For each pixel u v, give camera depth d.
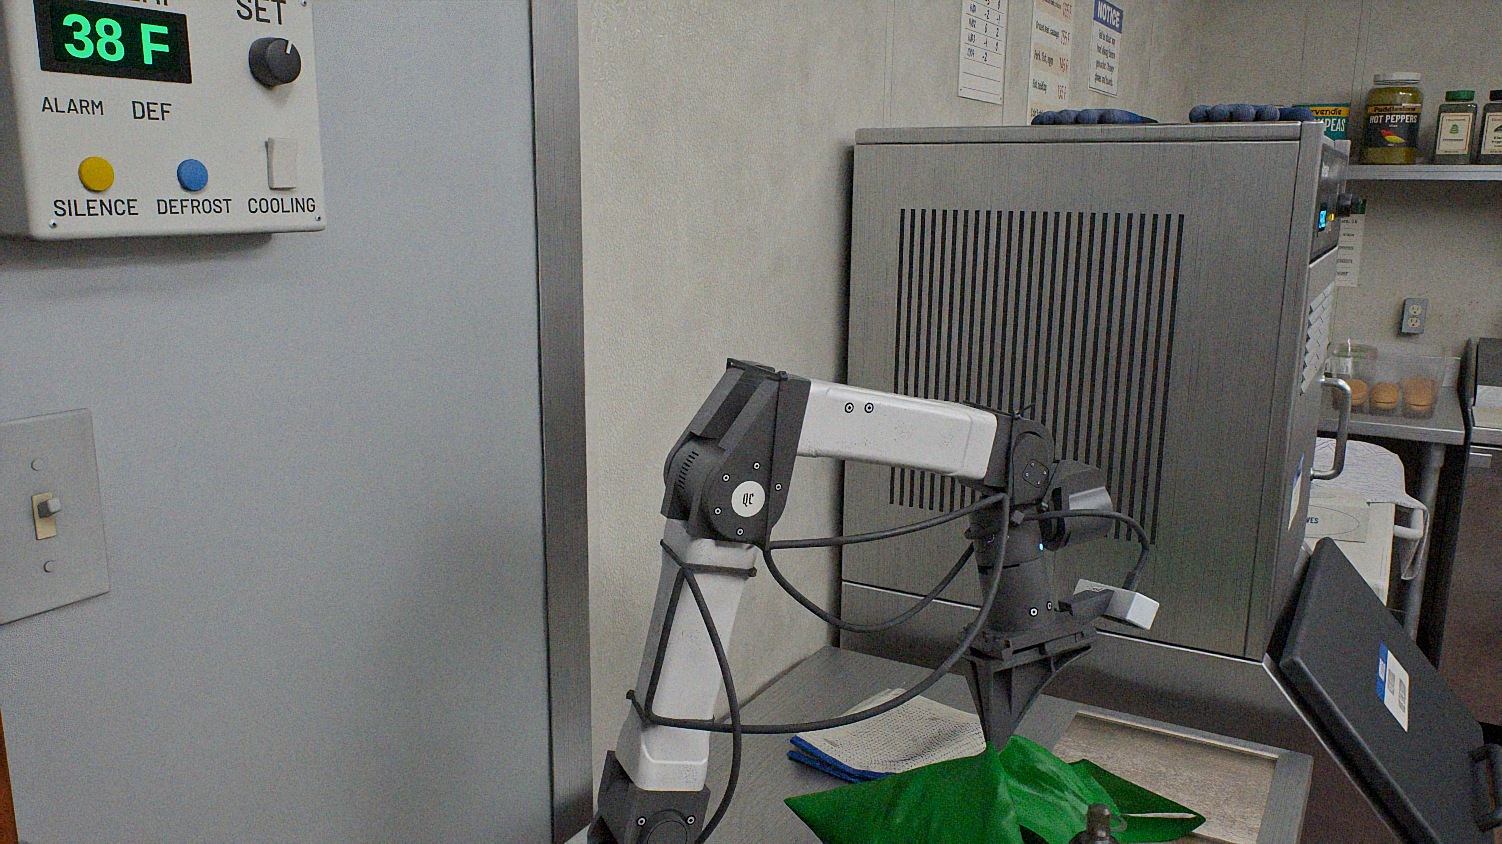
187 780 0.760
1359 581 1.736
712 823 0.838
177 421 0.724
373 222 0.842
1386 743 1.353
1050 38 2.234
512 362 0.991
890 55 1.600
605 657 1.164
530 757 1.075
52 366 0.653
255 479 0.779
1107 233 1.336
